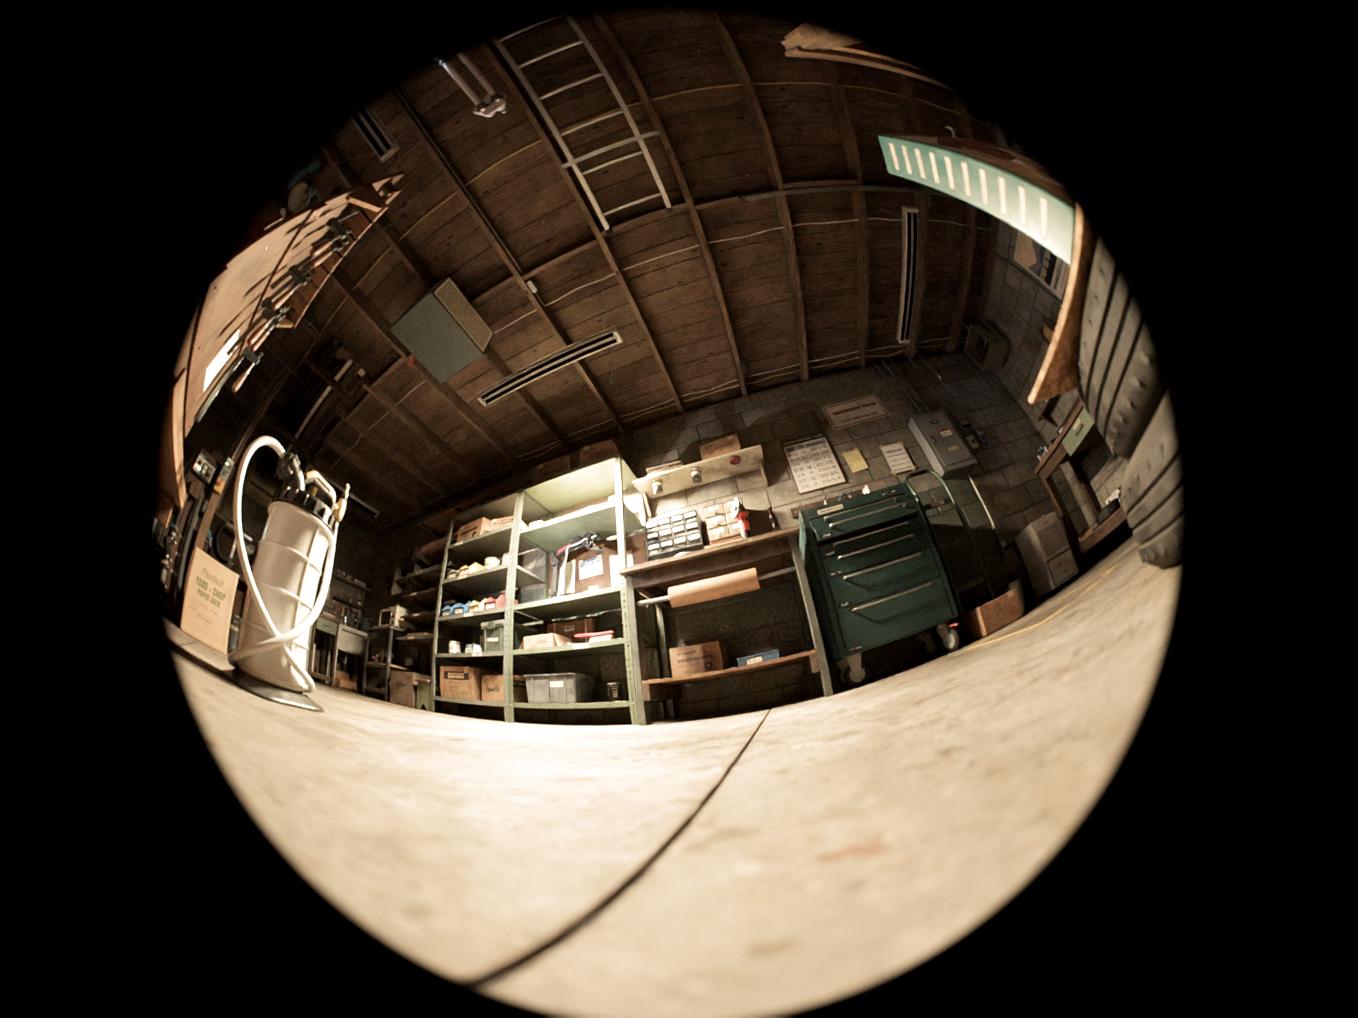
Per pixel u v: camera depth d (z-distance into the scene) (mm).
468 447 3308
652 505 2794
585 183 1229
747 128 1094
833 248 1871
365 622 3421
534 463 3708
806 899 73
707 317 2443
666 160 1320
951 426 2077
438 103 514
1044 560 1266
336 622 2751
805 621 1919
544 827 195
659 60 614
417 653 2933
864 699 810
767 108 933
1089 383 198
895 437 2348
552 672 2378
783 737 569
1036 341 1437
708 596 1724
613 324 2414
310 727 295
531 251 1764
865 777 217
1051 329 1069
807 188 1215
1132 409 109
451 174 1013
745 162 1331
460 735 812
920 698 494
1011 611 1130
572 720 2165
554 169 1270
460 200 1266
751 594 2214
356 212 428
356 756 258
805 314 2431
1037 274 1028
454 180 1055
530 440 3390
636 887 107
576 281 2044
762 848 140
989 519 1791
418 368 2214
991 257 1484
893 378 2597
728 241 1876
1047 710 126
